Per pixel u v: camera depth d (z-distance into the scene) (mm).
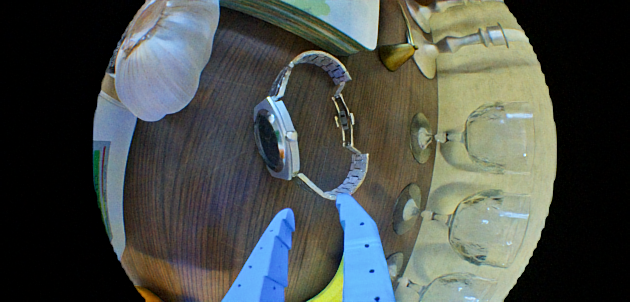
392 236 194
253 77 107
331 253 145
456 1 158
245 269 54
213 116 95
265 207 114
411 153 207
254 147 110
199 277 82
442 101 283
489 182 177
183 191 84
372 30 127
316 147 135
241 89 103
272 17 101
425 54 212
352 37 114
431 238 237
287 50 119
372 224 60
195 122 88
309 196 132
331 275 146
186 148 86
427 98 236
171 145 79
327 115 139
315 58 118
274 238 67
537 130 96
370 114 165
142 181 66
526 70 101
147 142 69
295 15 100
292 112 124
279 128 81
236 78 101
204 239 89
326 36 115
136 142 63
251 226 108
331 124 141
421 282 214
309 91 130
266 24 108
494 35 102
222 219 98
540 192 75
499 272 97
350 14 114
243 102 105
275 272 56
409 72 208
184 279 74
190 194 87
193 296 74
